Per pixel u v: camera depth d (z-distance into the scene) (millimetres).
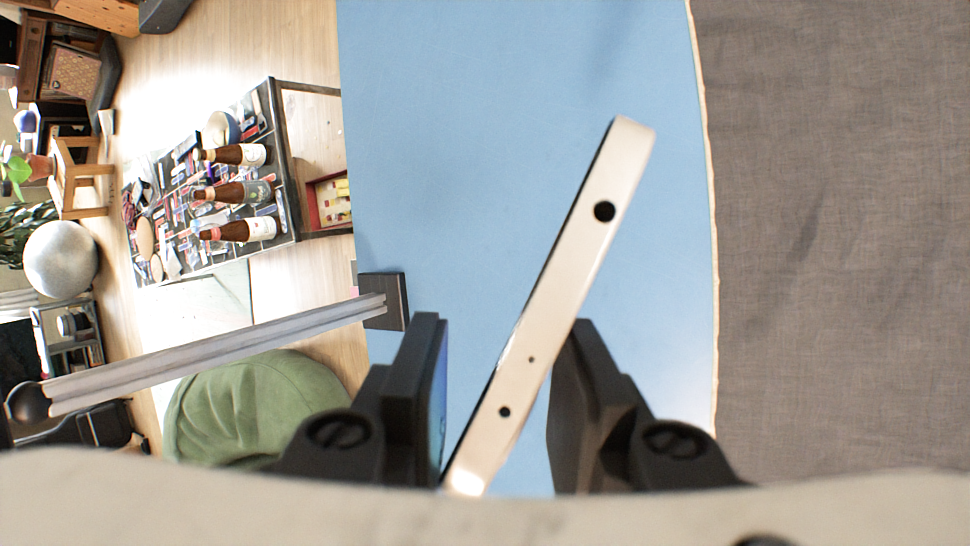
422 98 470
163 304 2639
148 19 2054
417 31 463
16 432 3305
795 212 316
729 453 361
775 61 307
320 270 1824
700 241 357
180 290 2481
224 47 2011
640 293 387
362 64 505
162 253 1731
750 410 349
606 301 403
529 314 80
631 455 63
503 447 81
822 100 294
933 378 272
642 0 351
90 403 263
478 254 461
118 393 281
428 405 71
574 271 79
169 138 2374
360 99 512
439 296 491
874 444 298
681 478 55
